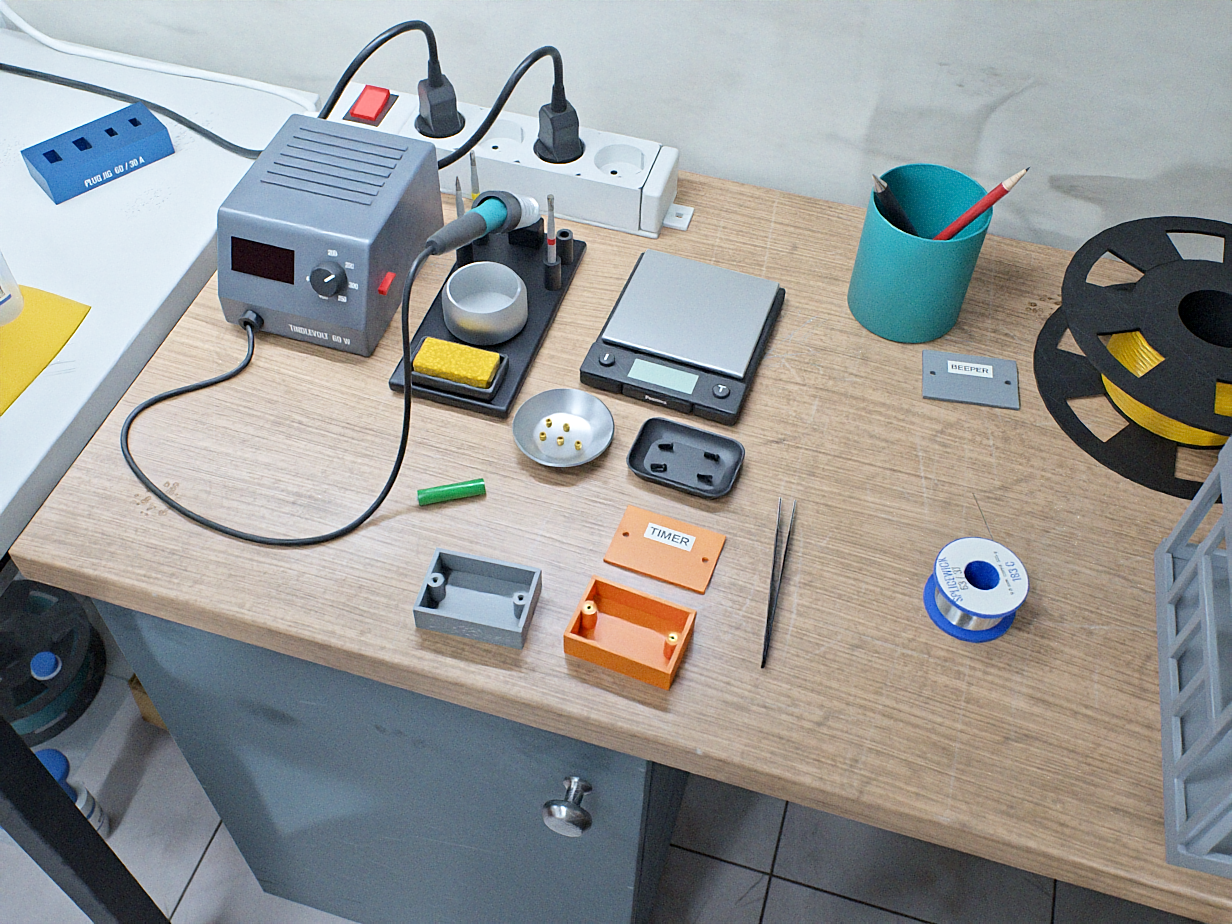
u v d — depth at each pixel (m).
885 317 0.842
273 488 0.765
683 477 0.774
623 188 0.889
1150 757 0.664
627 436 0.798
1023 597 0.691
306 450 0.785
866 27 0.856
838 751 0.662
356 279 0.795
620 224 0.916
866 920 1.335
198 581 0.721
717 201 0.947
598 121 0.986
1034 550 0.748
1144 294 0.796
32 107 1.003
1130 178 0.884
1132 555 0.747
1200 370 0.755
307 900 1.232
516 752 0.796
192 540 0.740
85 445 0.820
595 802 0.820
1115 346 0.815
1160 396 0.740
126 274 0.883
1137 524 0.762
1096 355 0.761
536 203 0.870
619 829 0.844
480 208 0.774
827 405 0.818
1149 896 0.633
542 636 0.703
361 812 0.978
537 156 0.909
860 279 0.844
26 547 0.734
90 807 1.316
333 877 1.141
